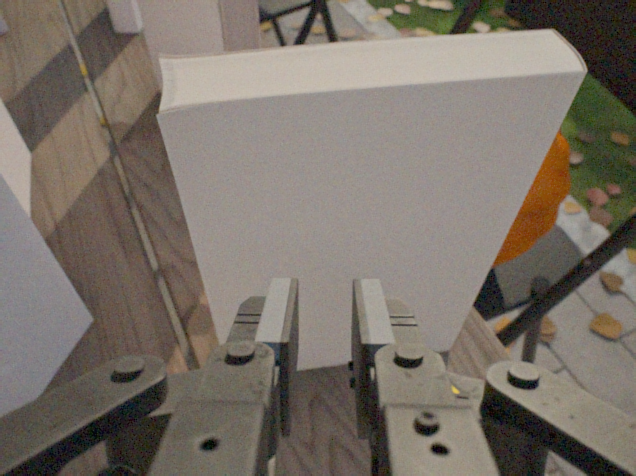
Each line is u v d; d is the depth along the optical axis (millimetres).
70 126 424
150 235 359
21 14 528
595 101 1640
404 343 99
